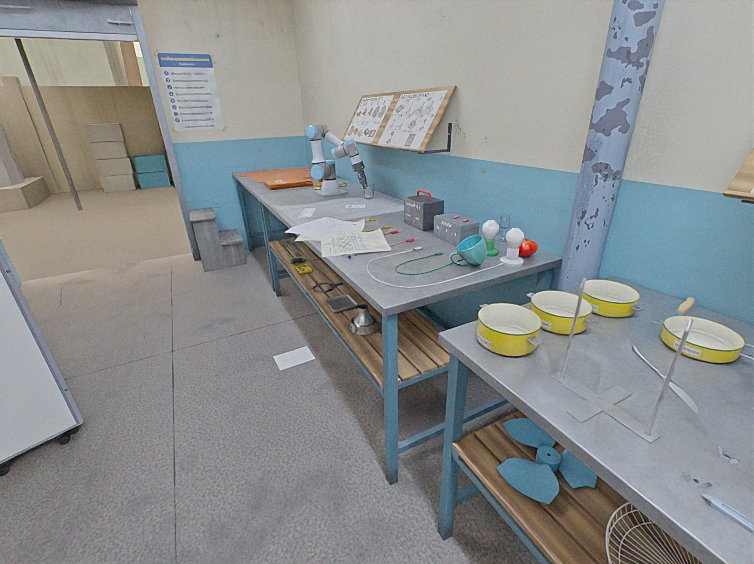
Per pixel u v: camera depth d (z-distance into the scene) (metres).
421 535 1.253
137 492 1.428
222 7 3.127
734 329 0.909
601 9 1.093
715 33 0.884
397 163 2.306
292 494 1.401
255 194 2.636
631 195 1.129
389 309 1.069
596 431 0.640
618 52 0.974
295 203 2.312
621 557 0.764
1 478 1.503
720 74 0.892
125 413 1.812
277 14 3.323
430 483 1.425
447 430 1.048
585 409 0.682
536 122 1.368
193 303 2.852
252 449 1.595
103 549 1.243
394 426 1.305
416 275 1.260
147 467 1.529
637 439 0.622
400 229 1.746
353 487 1.420
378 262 1.378
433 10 1.726
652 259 1.115
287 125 3.699
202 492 1.420
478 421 1.698
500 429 1.082
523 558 1.180
